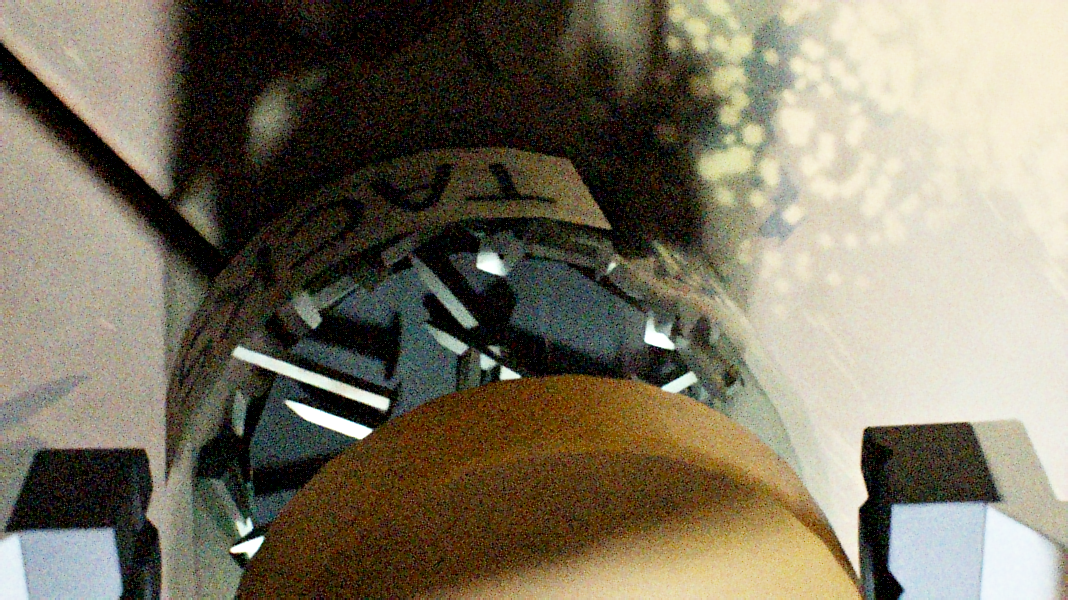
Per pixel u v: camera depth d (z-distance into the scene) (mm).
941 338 258
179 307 240
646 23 237
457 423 176
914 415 261
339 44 226
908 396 260
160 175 234
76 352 240
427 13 206
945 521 183
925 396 260
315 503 178
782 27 240
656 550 175
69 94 230
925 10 242
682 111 242
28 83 233
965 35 244
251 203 237
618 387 182
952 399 261
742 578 177
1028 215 254
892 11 242
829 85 244
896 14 242
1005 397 262
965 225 253
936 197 251
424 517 170
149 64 230
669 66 240
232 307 217
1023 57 246
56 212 233
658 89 240
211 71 231
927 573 185
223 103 232
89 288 237
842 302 254
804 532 177
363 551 170
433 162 225
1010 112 249
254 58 231
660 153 243
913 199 251
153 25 228
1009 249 255
